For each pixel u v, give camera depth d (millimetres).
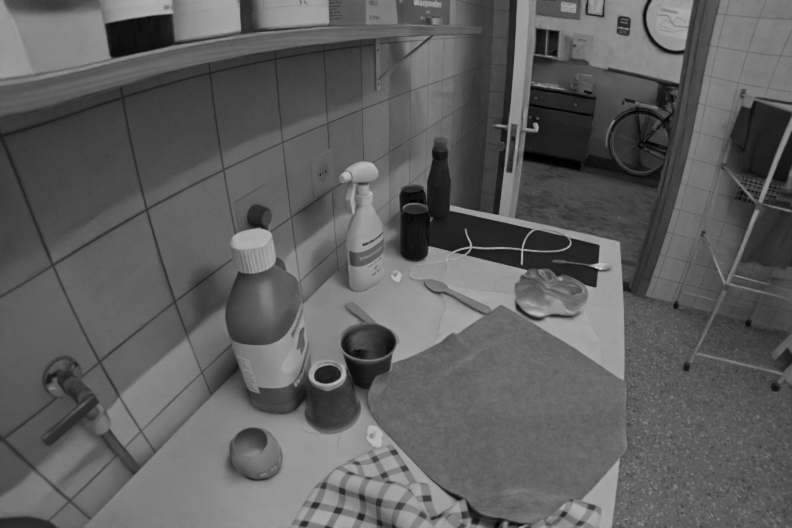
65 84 177
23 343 349
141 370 524
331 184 907
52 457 391
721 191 1804
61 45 322
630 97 3820
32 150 325
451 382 633
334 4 566
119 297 472
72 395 370
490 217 1142
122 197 449
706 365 1764
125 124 425
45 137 334
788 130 1102
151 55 224
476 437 550
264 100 648
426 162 1449
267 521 437
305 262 883
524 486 477
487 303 815
